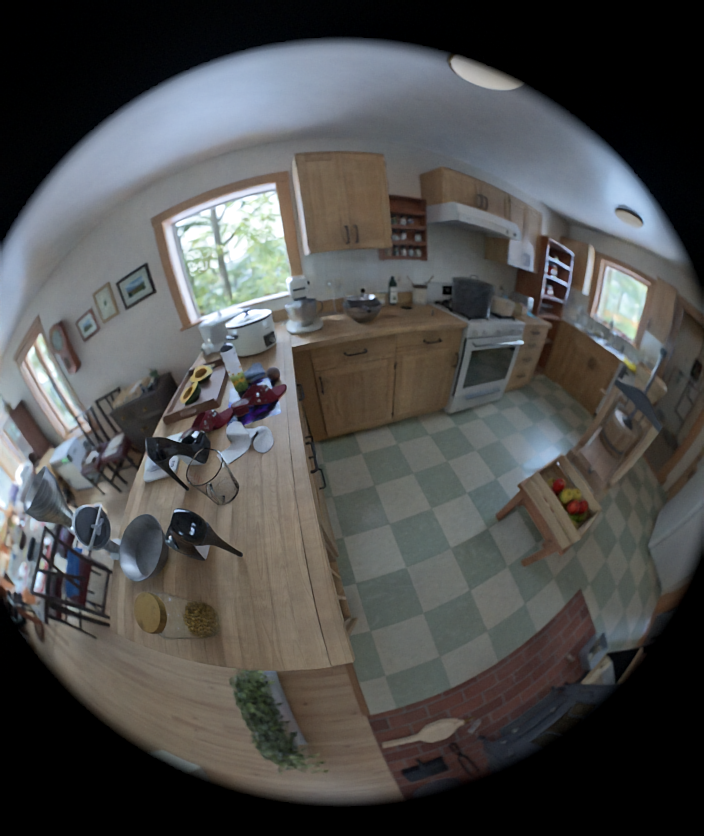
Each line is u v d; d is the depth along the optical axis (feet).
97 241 1.725
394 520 4.232
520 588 2.523
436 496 4.487
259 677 1.594
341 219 3.121
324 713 1.343
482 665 1.615
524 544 3.168
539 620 1.826
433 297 5.432
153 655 1.574
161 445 1.399
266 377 3.072
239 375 2.733
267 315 3.466
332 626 0.934
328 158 2.082
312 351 4.079
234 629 0.883
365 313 4.051
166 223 2.605
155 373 4.672
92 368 3.867
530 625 1.843
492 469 4.715
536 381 7.224
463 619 2.465
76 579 1.284
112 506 4.541
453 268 5.074
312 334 4.154
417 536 3.898
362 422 5.724
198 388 2.774
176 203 2.298
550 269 4.286
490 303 4.022
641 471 2.666
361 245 3.583
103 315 3.149
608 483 2.257
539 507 2.550
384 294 5.103
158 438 1.387
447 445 5.487
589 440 3.005
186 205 2.430
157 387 4.427
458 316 4.531
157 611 0.536
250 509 1.584
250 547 1.349
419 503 4.433
